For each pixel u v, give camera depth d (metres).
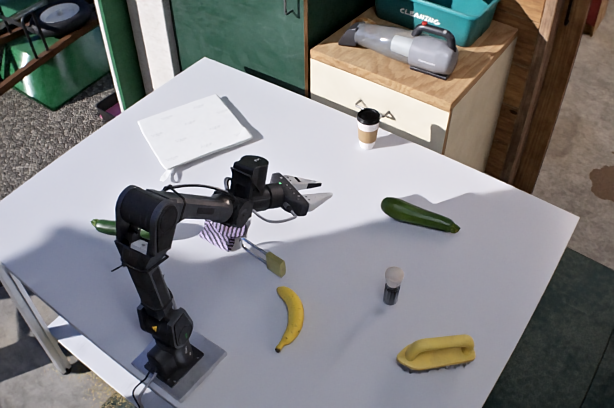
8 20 3.009
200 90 1.883
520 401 1.939
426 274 1.365
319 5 1.827
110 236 1.456
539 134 2.361
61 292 1.335
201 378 1.171
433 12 1.840
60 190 1.574
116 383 1.761
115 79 2.425
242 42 2.027
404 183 1.575
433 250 1.415
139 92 2.542
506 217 1.486
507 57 1.989
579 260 2.366
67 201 1.544
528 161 2.477
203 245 1.434
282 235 1.454
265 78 2.070
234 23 1.991
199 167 1.628
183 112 1.775
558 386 1.970
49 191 1.572
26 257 1.409
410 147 1.677
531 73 2.049
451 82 1.730
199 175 1.606
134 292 1.337
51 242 1.443
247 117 1.780
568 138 2.921
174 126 1.727
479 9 1.854
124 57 2.378
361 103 1.867
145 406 1.708
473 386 1.162
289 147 1.681
